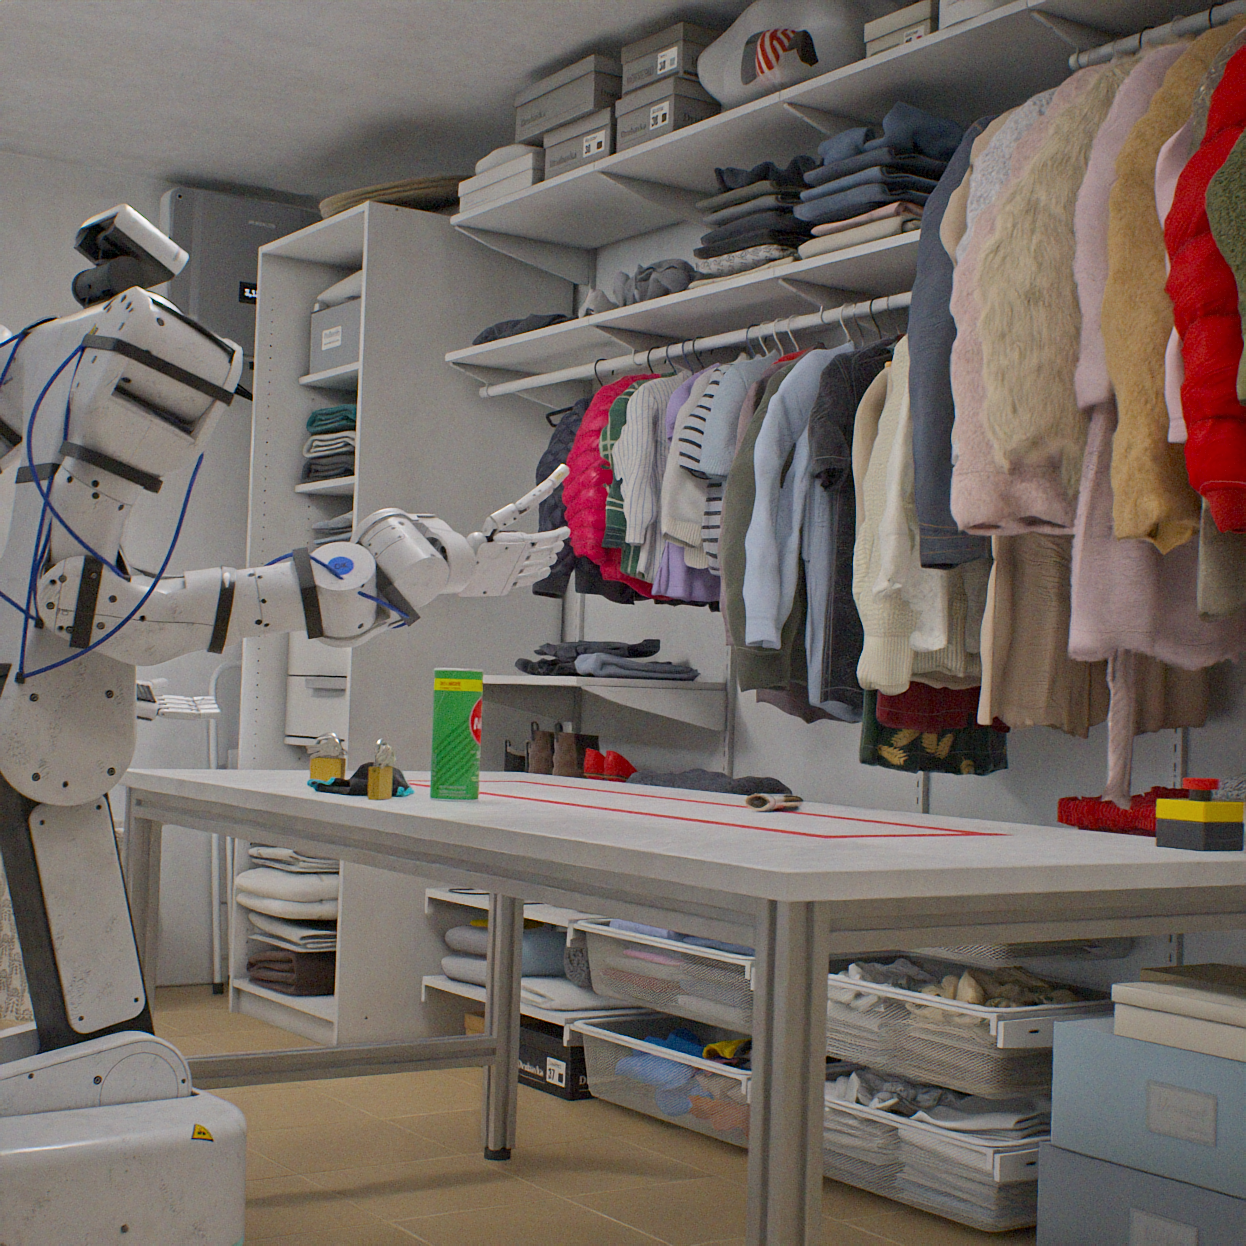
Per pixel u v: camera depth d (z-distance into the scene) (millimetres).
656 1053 3752
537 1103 4021
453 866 2250
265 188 5445
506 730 4753
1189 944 3216
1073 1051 2917
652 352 4080
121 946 2216
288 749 5095
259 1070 3280
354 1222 3081
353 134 4883
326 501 5163
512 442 4769
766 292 3695
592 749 4225
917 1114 3226
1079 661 2979
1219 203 2379
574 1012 4098
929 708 3277
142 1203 2015
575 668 4242
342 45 4209
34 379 2262
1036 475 2742
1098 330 2648
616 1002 4155
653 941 3778
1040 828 2427
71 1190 1968
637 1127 3829
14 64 4416
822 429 3229
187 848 5428
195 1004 5111
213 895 5319
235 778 3006
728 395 3573
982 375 2774
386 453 4574
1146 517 2540
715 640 4340
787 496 3308
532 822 2216
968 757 3340
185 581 2099
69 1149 1975
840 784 3964
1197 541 2706
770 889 1710
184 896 5422
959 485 2749
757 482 3243
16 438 2386
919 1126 3137
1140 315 2565
